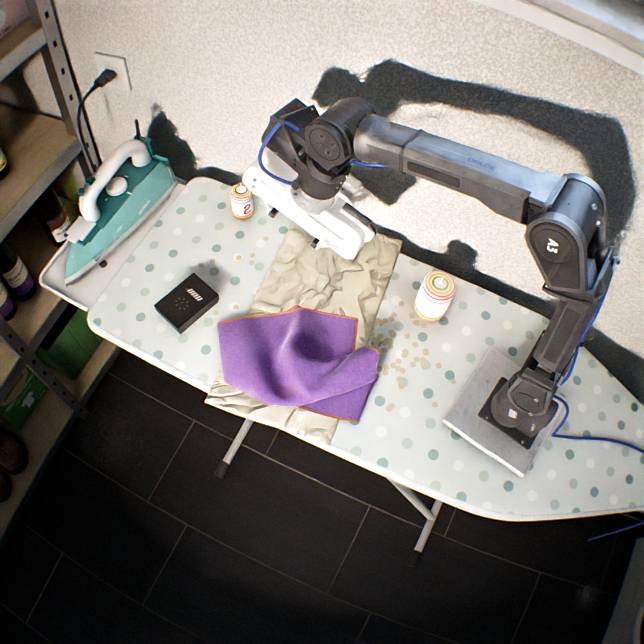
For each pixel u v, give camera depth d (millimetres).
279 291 902
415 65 680
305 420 796
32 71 1043
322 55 733
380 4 620
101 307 875
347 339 864
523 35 564
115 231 919
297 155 643
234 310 884
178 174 1152
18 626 1286
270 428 1688
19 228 1418
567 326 556
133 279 904
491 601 1432
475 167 503
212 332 862
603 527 1543
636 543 1482
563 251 464
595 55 533
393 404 817
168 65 876
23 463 1441
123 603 1379
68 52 943
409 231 975
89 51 918
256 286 908
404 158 542
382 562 1494
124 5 783
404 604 1430
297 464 1635
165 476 1591
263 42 755
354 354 821
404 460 775
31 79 1072
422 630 1388
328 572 1474
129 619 1355
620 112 578
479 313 903
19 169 1057
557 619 1390
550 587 1448
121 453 1616
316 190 677
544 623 1386
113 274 926
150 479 1582
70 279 896
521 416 741
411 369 847
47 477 1552
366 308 895
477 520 1563
